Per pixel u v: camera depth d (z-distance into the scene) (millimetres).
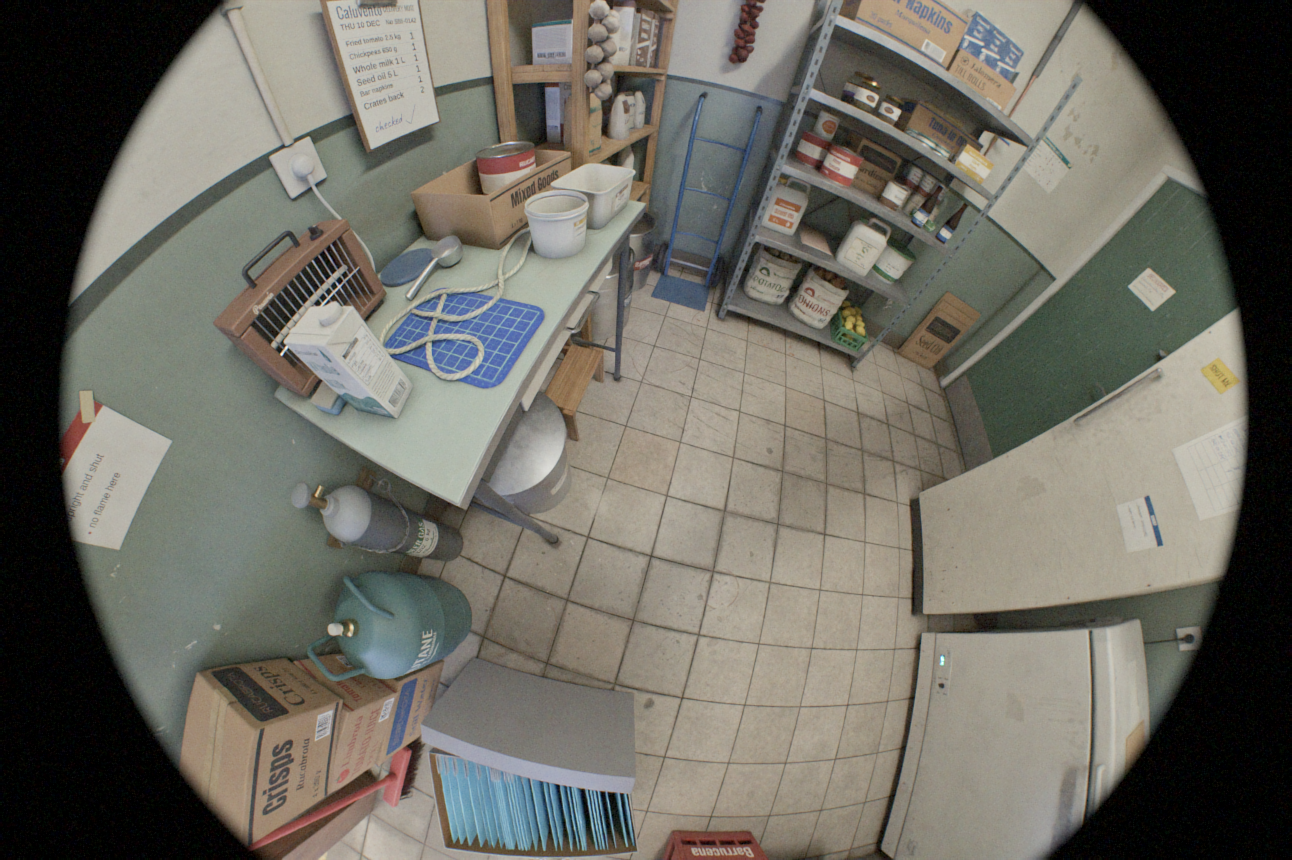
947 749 492
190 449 182
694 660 903
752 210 1441
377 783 357
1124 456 314
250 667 215
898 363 1877
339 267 376
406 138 416
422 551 742
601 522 1125
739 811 579
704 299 1838
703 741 740
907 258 1136
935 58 422
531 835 374
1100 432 405
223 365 229
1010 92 375
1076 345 767
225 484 247
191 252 132
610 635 921
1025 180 703
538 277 536
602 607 968
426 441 352
